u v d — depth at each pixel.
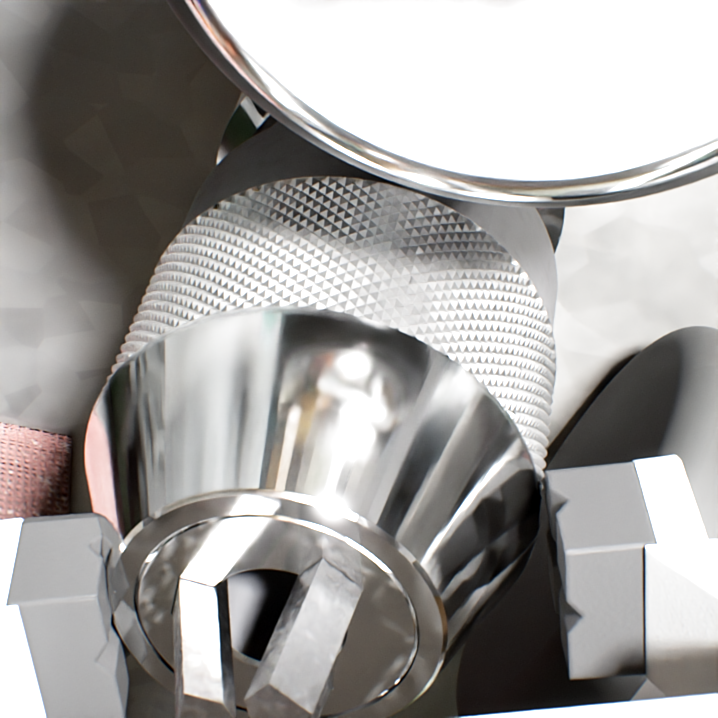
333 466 0.176
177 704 0.175
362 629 0.183
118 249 0.276
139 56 0.255
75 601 0.181
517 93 0.157
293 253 0.194
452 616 0.182
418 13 0.154
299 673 0.171
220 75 0.255
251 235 0.199
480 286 0.200
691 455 0.221
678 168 0.160
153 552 0.182
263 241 0.198
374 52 0.157
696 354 0.237
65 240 0.277
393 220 0.201
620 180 0.162
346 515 0.174
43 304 0.285
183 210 0.270
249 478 0.175
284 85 0.161
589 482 0.190
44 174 0.270
